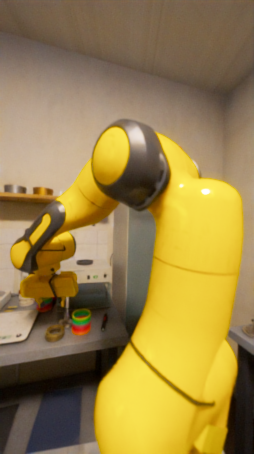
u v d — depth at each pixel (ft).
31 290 1.960
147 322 0.732
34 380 3.520
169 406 0.578
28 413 2.853
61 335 2.059
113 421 0.577
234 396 4.189
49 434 2.558
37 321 2.419
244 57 3.660
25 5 2.887
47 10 2.947
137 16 2.997
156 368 0.627
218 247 0.589
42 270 1.831
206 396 0.698
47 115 3.517
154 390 0.597
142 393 0.600
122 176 0.627
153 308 0.718
